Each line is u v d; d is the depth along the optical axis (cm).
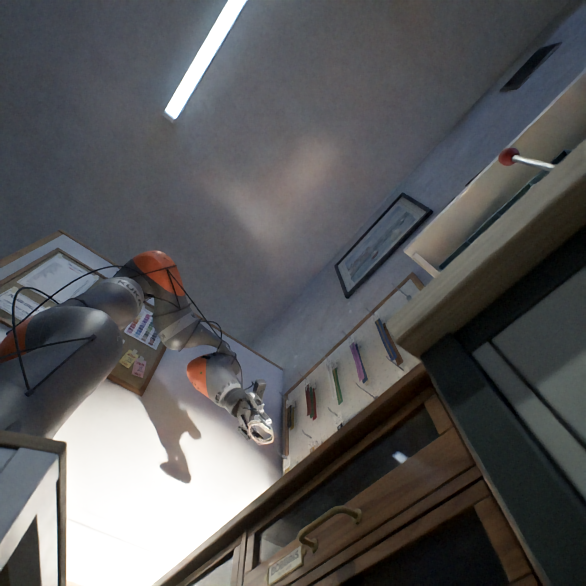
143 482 105.3
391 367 123.5
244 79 195.5
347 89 197.7
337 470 52.4
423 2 180.2
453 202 110.8
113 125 206.0
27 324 71.3
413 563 42.0
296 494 56.3
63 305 81.0
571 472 18.8
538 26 184.7
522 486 19.7
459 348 29.0
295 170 217.2
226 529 63.2
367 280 180.8
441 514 36.0
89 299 85.9
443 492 37.1
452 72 194.0
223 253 241.6
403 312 33.4
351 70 193.6
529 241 27.5
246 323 266.9
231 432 142.2
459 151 181.0
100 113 203.2
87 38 187.2
